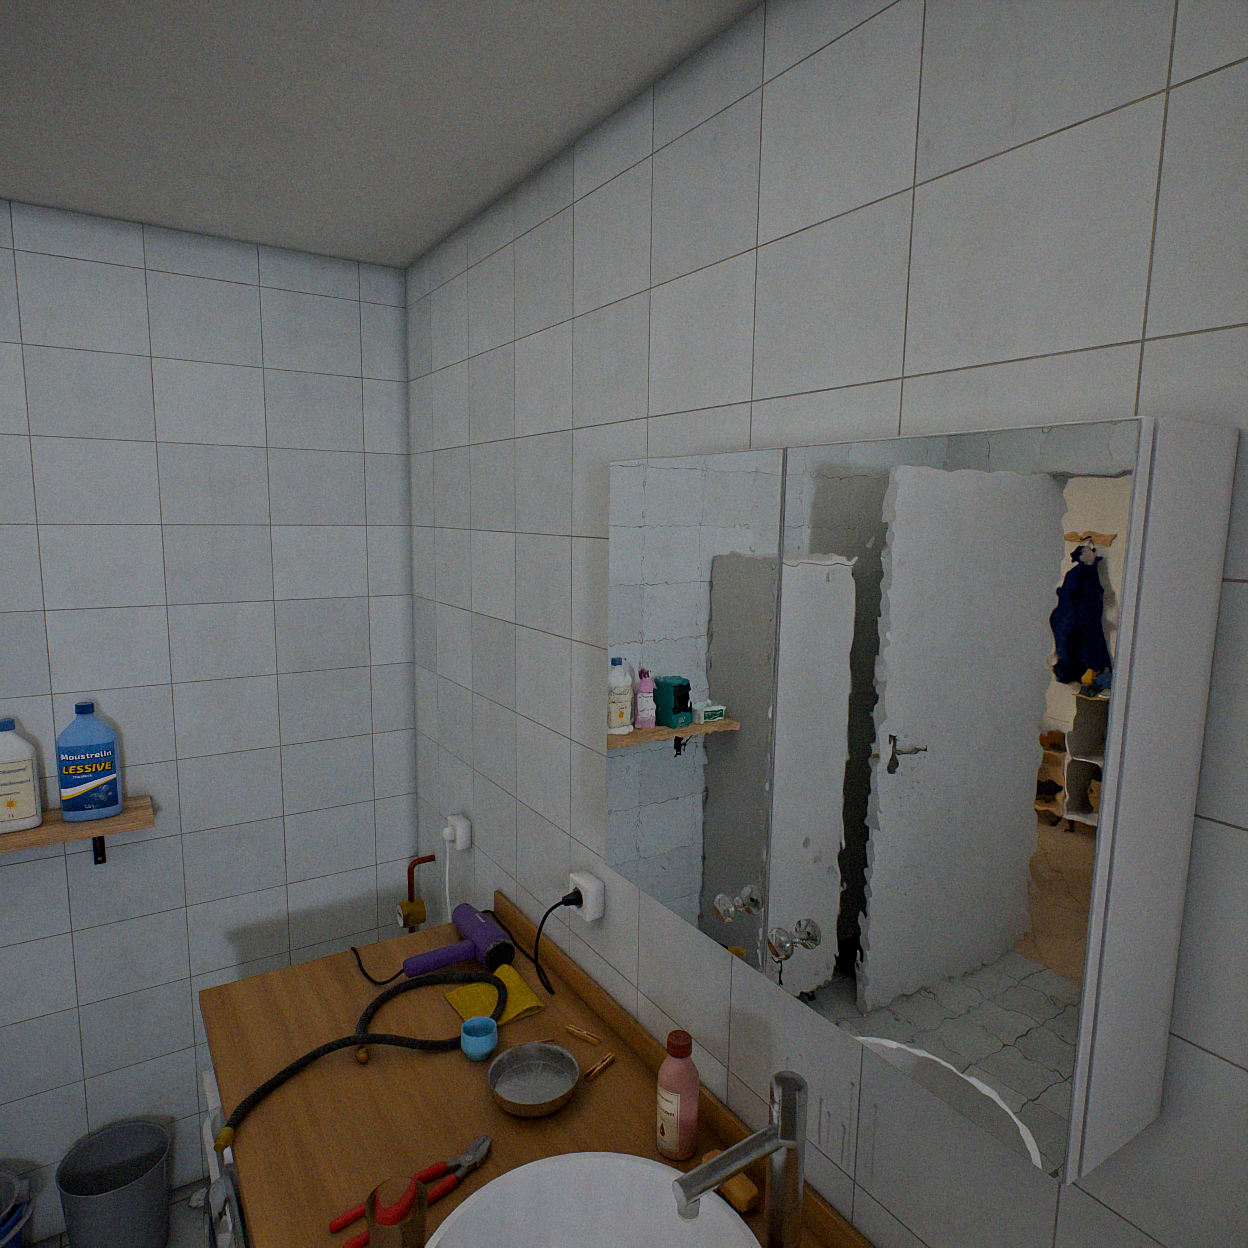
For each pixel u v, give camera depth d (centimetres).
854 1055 103.3
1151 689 61.7
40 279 182.3
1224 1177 68.9
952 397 85.7
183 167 158.7
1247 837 65.9
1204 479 62.2
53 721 193.8
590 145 141.5
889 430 92.7
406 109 134.4
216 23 111.2
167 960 214.0
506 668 184.9
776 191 105.1
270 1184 116.2
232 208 180.2
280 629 219.0
